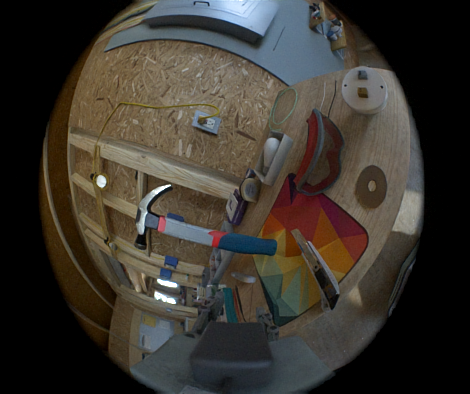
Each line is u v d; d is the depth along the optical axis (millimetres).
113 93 293
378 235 67
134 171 567
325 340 283
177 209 708
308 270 171
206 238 226
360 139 115
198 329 58
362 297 249
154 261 762
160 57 300
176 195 673
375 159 86
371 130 88
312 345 343
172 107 422
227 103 458
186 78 381
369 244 78
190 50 321
